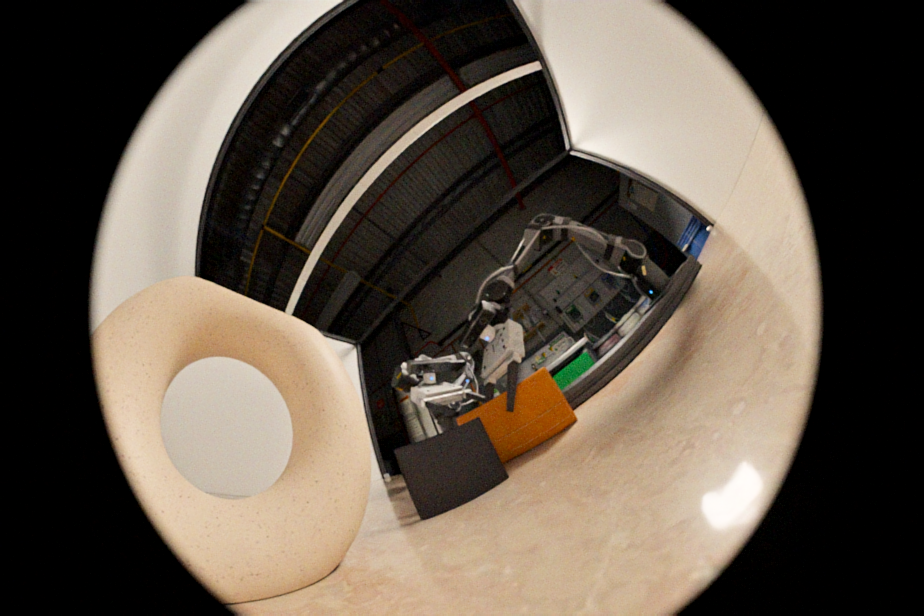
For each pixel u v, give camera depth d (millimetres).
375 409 3039
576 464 91
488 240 2832
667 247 1168
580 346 1140
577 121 423
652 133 183
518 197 2426
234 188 834
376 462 629
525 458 182
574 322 1670
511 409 225
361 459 94
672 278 222
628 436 72
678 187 230
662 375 94
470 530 69
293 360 102
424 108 1095
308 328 127
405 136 420
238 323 72
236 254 1209
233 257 1171
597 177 1965
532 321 2019
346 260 2520
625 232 1570
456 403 491
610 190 1790
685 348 81
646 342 230
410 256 3065
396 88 1074
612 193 1678
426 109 1103
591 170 2054
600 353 1243
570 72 216
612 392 188
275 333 97
